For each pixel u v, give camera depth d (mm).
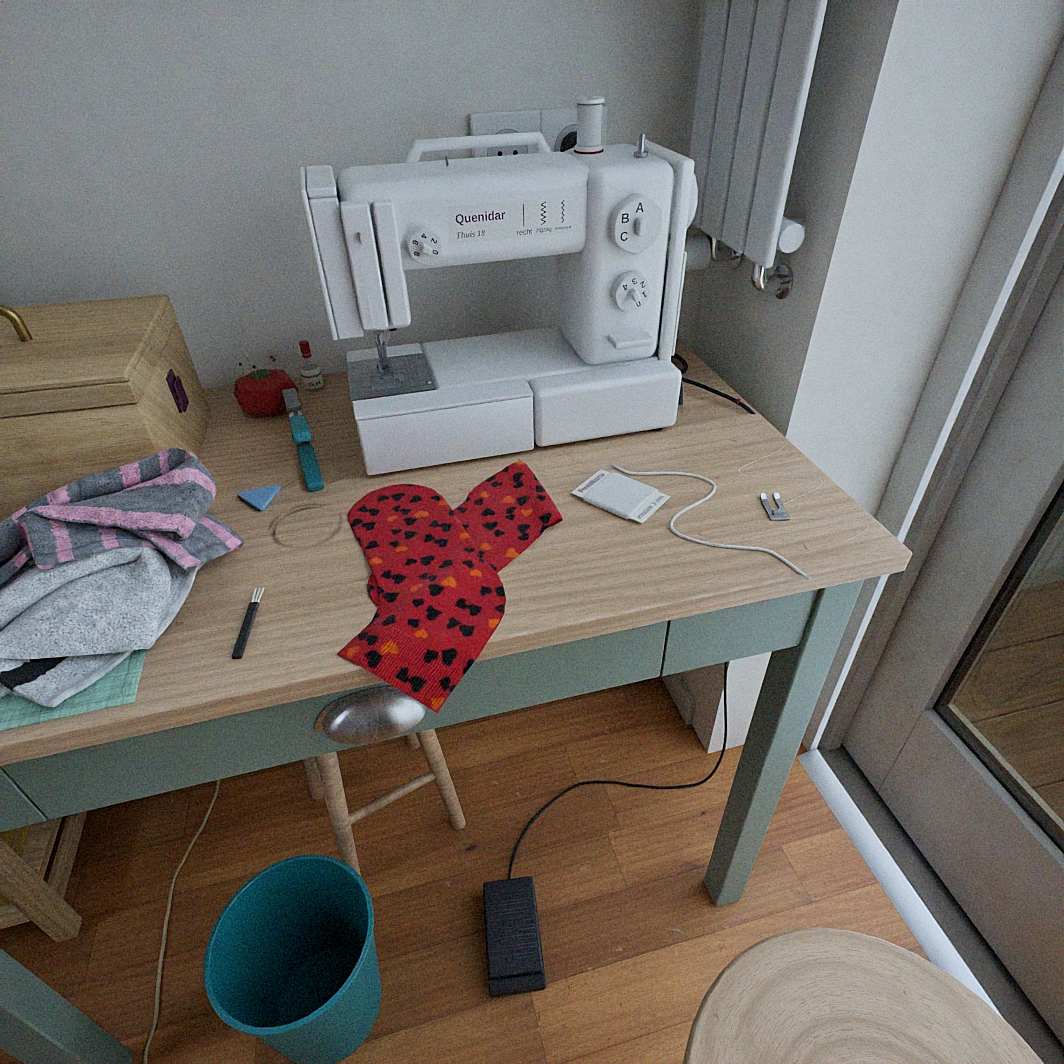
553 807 1237
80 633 524
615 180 643
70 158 734
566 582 601
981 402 838
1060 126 669
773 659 773
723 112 773
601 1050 959
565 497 700
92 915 1115
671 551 630
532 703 658
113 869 1172
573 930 1077
